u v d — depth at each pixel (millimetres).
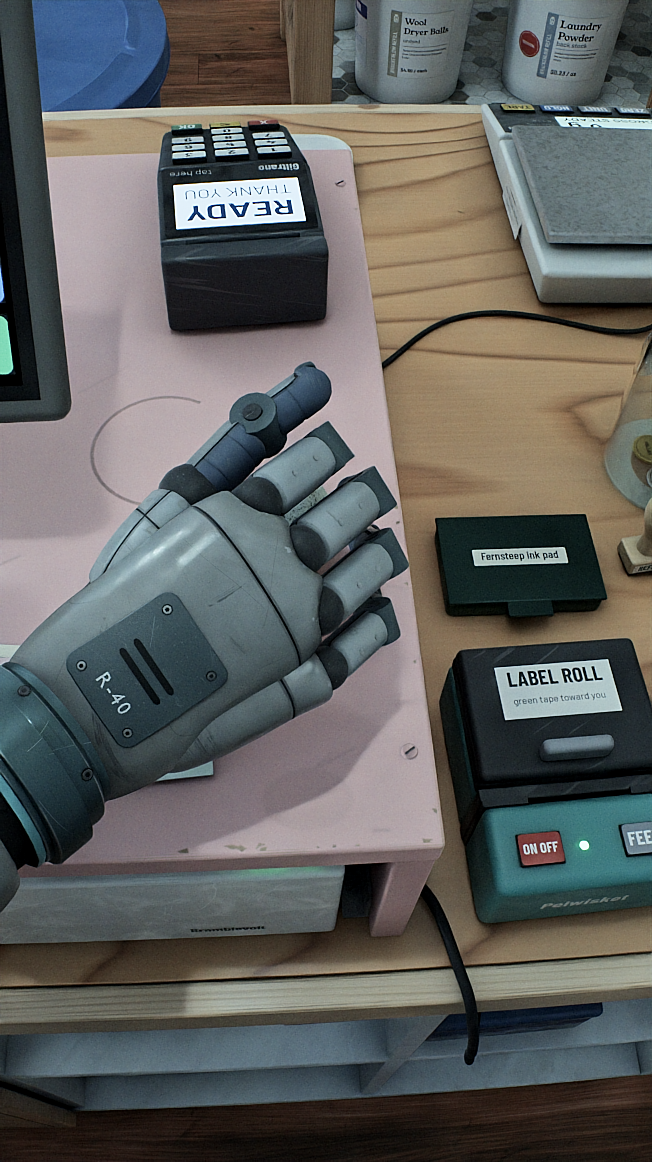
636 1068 1173
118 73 1163
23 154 318
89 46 1204
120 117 880
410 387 694
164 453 460
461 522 608
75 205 563
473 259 774
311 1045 840
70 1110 1138
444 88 2226
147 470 454
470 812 486
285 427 326
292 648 301
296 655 303
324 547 308
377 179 831
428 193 822
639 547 599
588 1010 786
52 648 287
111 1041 837
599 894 455
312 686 308
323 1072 1167
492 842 451
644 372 625
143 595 288
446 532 603
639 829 452
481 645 581
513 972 479
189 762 304
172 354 496
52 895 402
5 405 356
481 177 837
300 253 466
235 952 482
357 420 473
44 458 457
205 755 305
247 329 507
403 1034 723
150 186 574
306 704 310
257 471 310
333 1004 470
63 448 460
